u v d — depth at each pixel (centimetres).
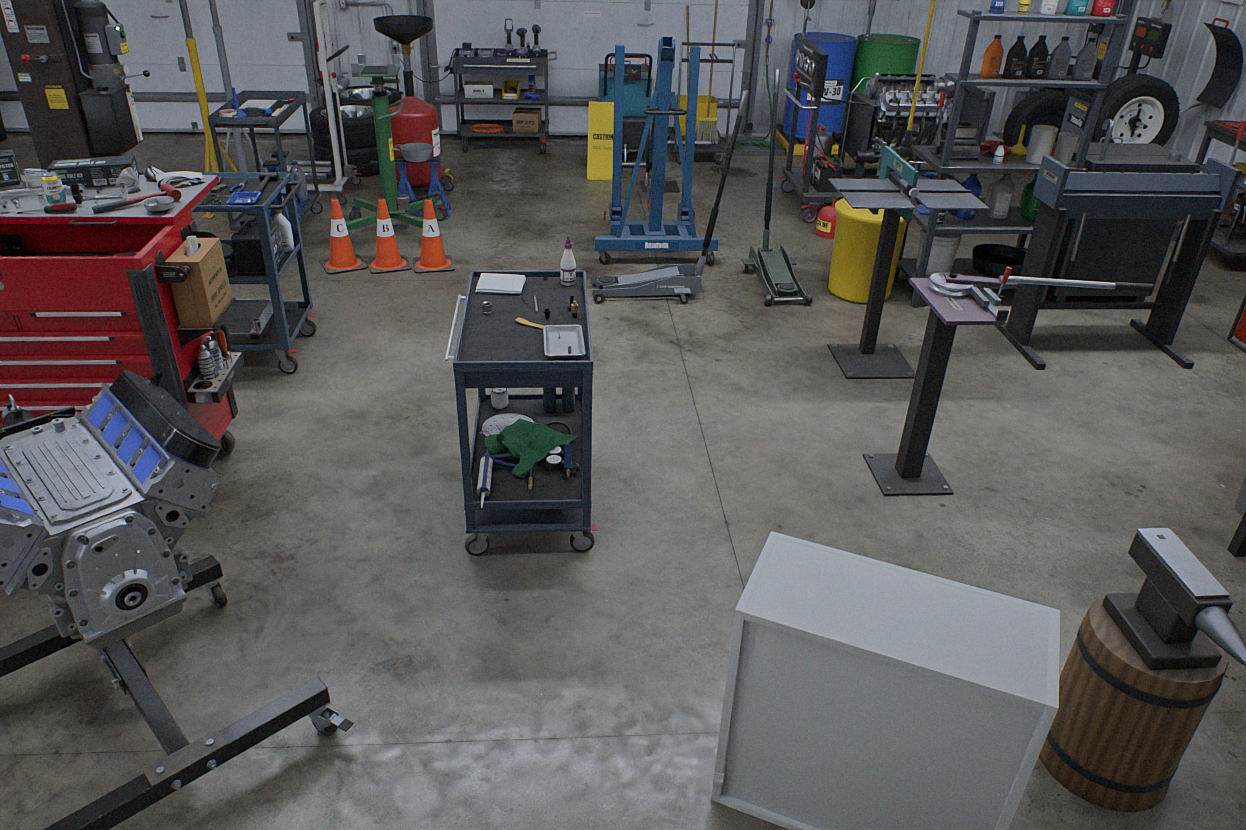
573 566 354.8
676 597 341.3
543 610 333.5
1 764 270.5
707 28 862.7
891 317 560.8
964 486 408.1
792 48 884.3
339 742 281.2
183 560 231.8
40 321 329.0
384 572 348.8
